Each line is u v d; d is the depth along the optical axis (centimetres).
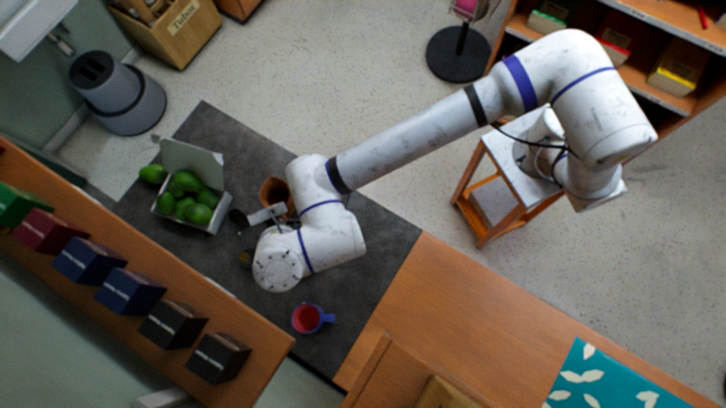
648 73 167.3
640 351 209.6
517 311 130.9
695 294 216.7
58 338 55.0
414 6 275.3
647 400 122.3
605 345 127.2
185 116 257.1
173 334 55.2
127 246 66.7
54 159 243.3
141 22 232.4
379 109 254.0
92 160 250.5
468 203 219.4
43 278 65.6
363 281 135.2
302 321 131.9
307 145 248.7
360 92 257.9
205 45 271.8
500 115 79.0
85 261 58.5
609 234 227.3
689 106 162.5
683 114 163.7
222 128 153.0
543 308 130.9
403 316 131.6
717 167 236.3
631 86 166.3
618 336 212.1
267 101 258.2
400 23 271.7
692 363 207.2
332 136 249.8
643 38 172.1
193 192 145.9
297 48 268.8
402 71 261.2
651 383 123.6
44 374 45.8
